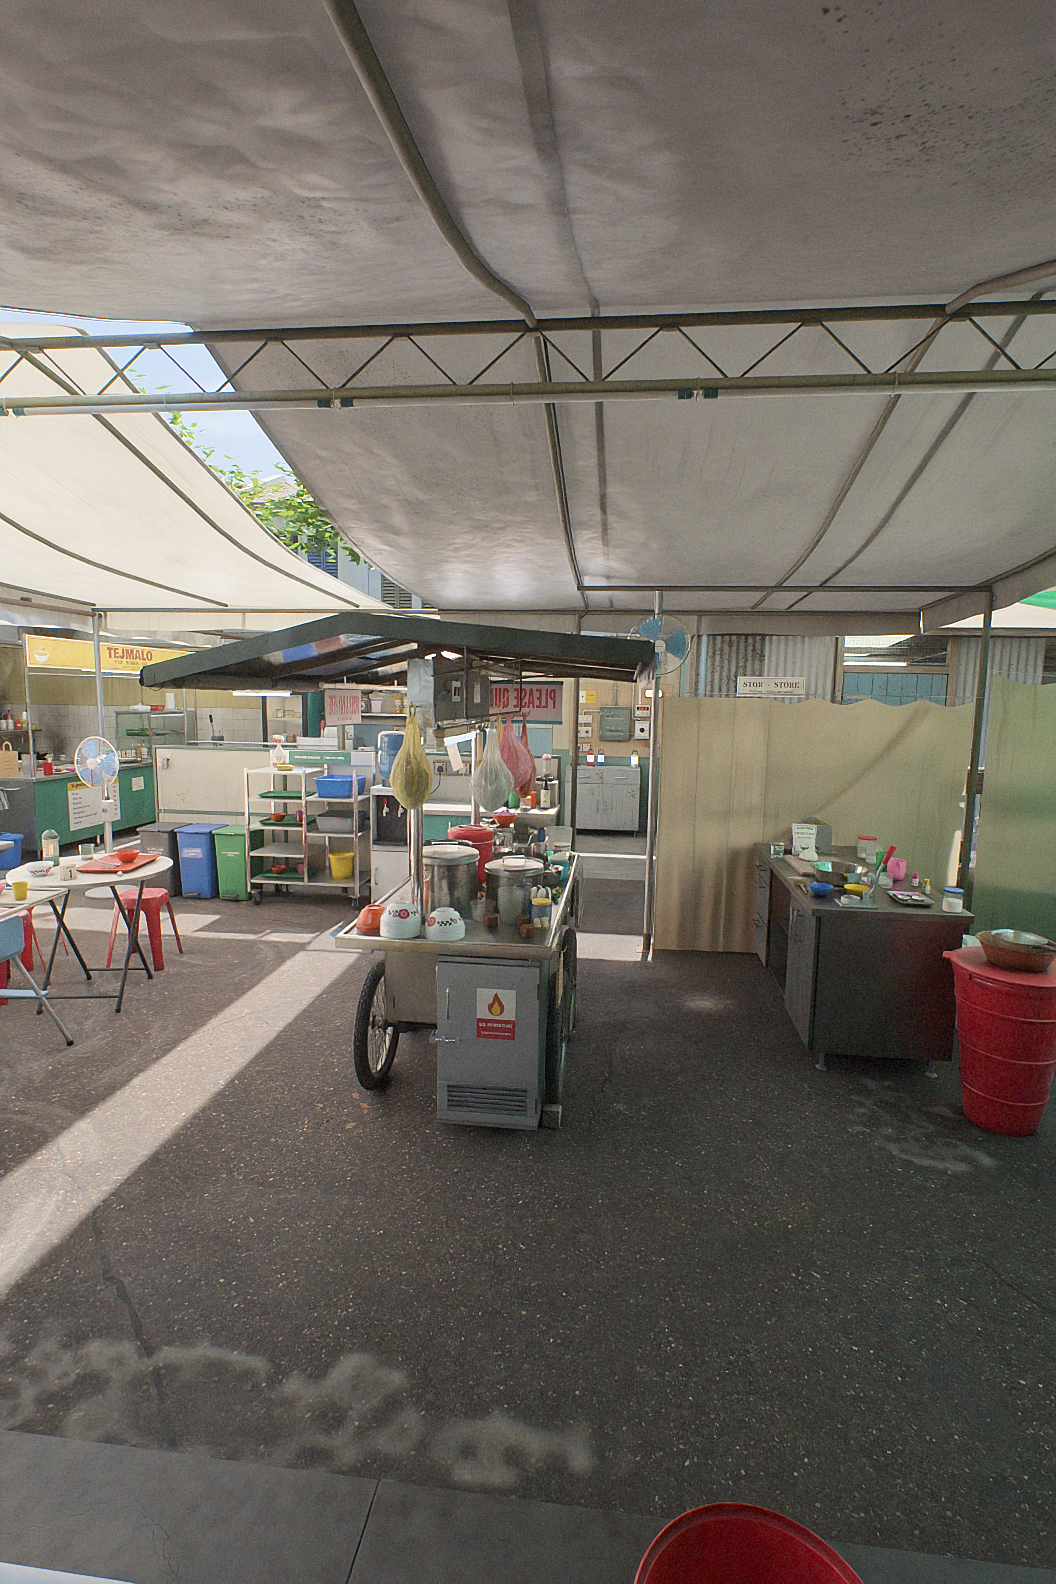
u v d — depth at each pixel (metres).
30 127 1.061
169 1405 1.865
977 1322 2.160
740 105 1.014
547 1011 3.268
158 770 6.693
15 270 1.515
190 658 2.283
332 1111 3.190
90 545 4.494
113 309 1.946
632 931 5.724
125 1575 1.504
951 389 2.413
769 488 3.521
